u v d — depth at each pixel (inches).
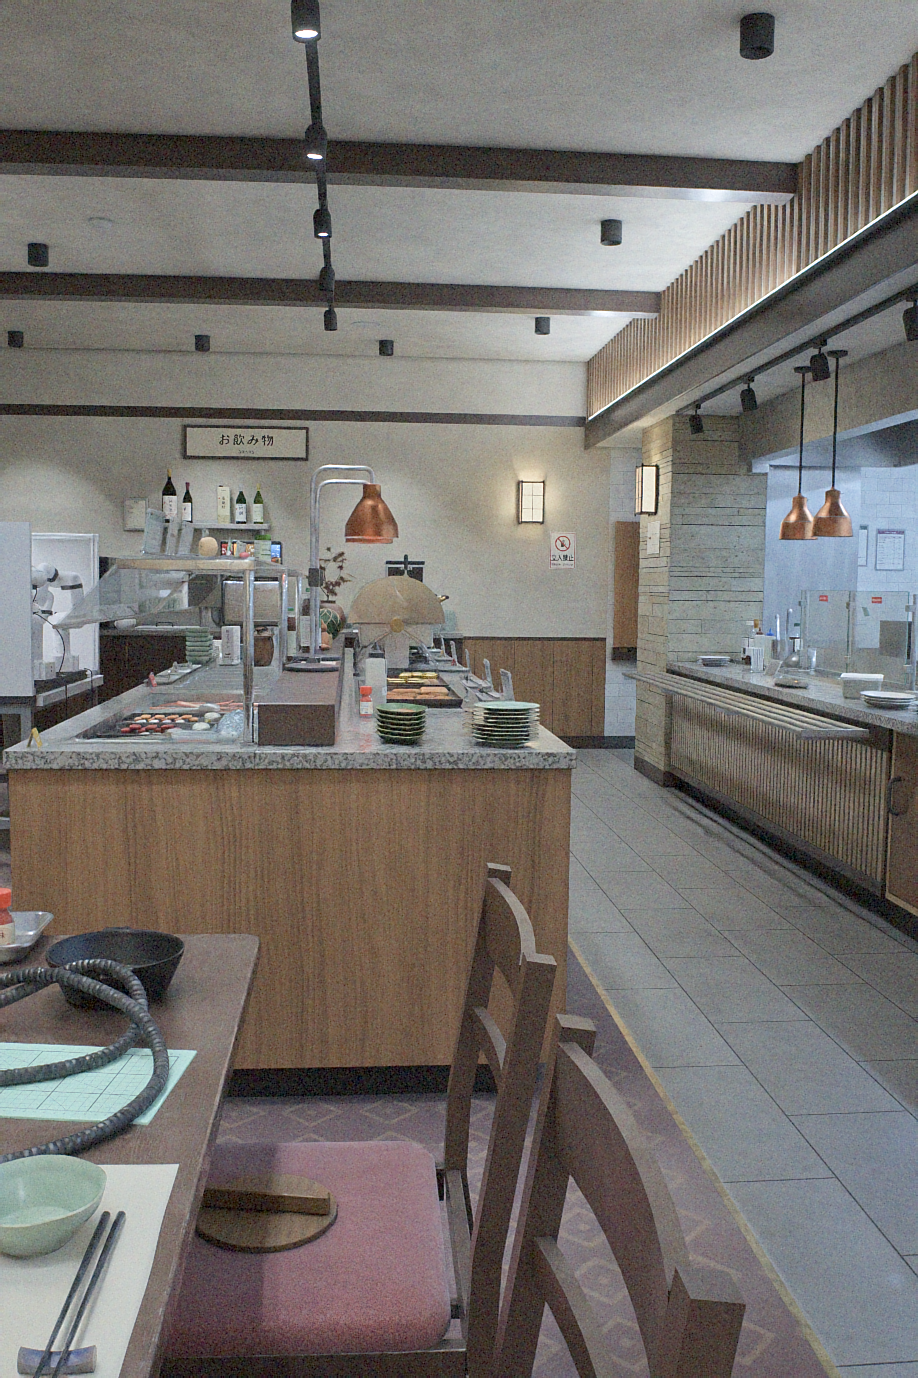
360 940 108.79
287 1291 51.41
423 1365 50.11
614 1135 35.33
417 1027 109.96
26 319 297.58
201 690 165.12
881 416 203.78
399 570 329.94
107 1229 36.59
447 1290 52.89
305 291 256.78
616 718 358.05
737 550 286.54
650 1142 103.75
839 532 204.18
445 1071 113.41
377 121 167.64
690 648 287.76
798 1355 74.36
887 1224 90.16
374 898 108.57
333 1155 63.99
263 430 341.56
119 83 154.92
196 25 138.38
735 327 210.63
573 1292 38.63
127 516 340.40
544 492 350.40
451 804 108.43
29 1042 51.54
